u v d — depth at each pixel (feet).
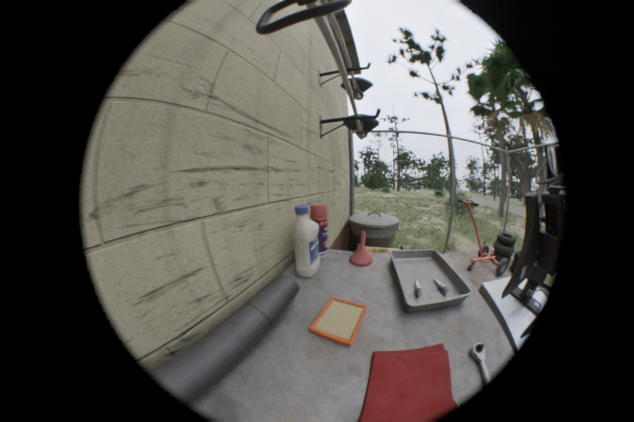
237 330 0.415
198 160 0.572
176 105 0.328
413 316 0.663
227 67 0.525
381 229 4.049
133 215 0.207
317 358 0.461
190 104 0.412
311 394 0.216
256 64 0.760
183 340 0.249
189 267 0.501
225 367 0.206
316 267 1.421
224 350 0.277
